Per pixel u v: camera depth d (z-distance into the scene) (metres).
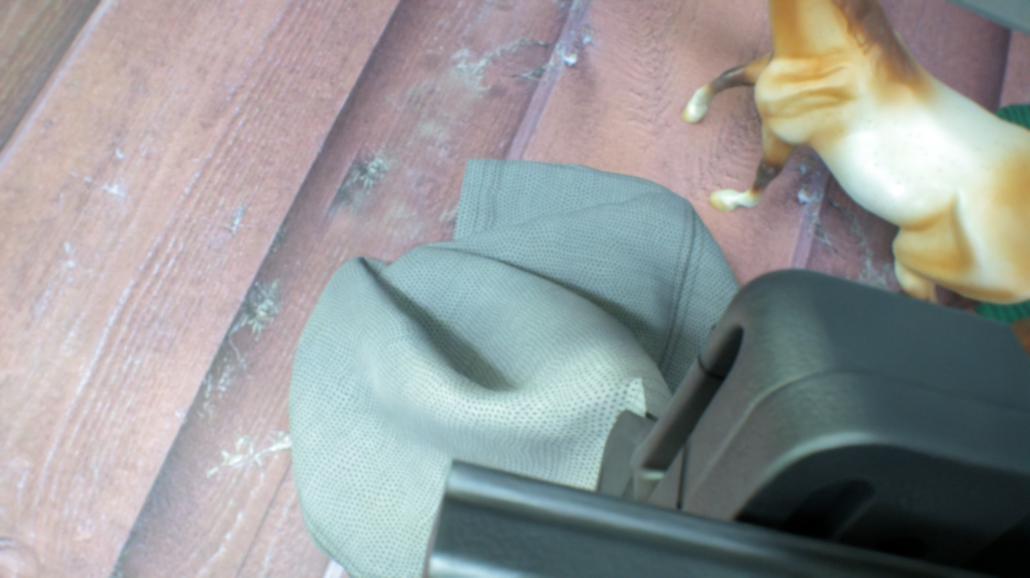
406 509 0.254
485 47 0.353
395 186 0.330
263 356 0.306
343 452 0.266
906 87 0.218
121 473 0.289
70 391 0.297
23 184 0.320
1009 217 0.207
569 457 0.186
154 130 0.331
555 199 0.330
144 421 0.295
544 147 0.340
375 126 0.338
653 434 0.066
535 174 0.330
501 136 0.341
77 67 0.338
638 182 0.336
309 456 0.266
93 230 0.316
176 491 0.289
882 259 0.336
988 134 0.214
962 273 0.227
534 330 0.234
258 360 0.305
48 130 0.328
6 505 0.282
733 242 0.333
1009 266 0.214
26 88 0.333
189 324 0.308
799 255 0.334
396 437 0.259
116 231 0.317
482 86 0.347
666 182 0.339
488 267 0.286
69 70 0.337
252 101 0.338
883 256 0.336
